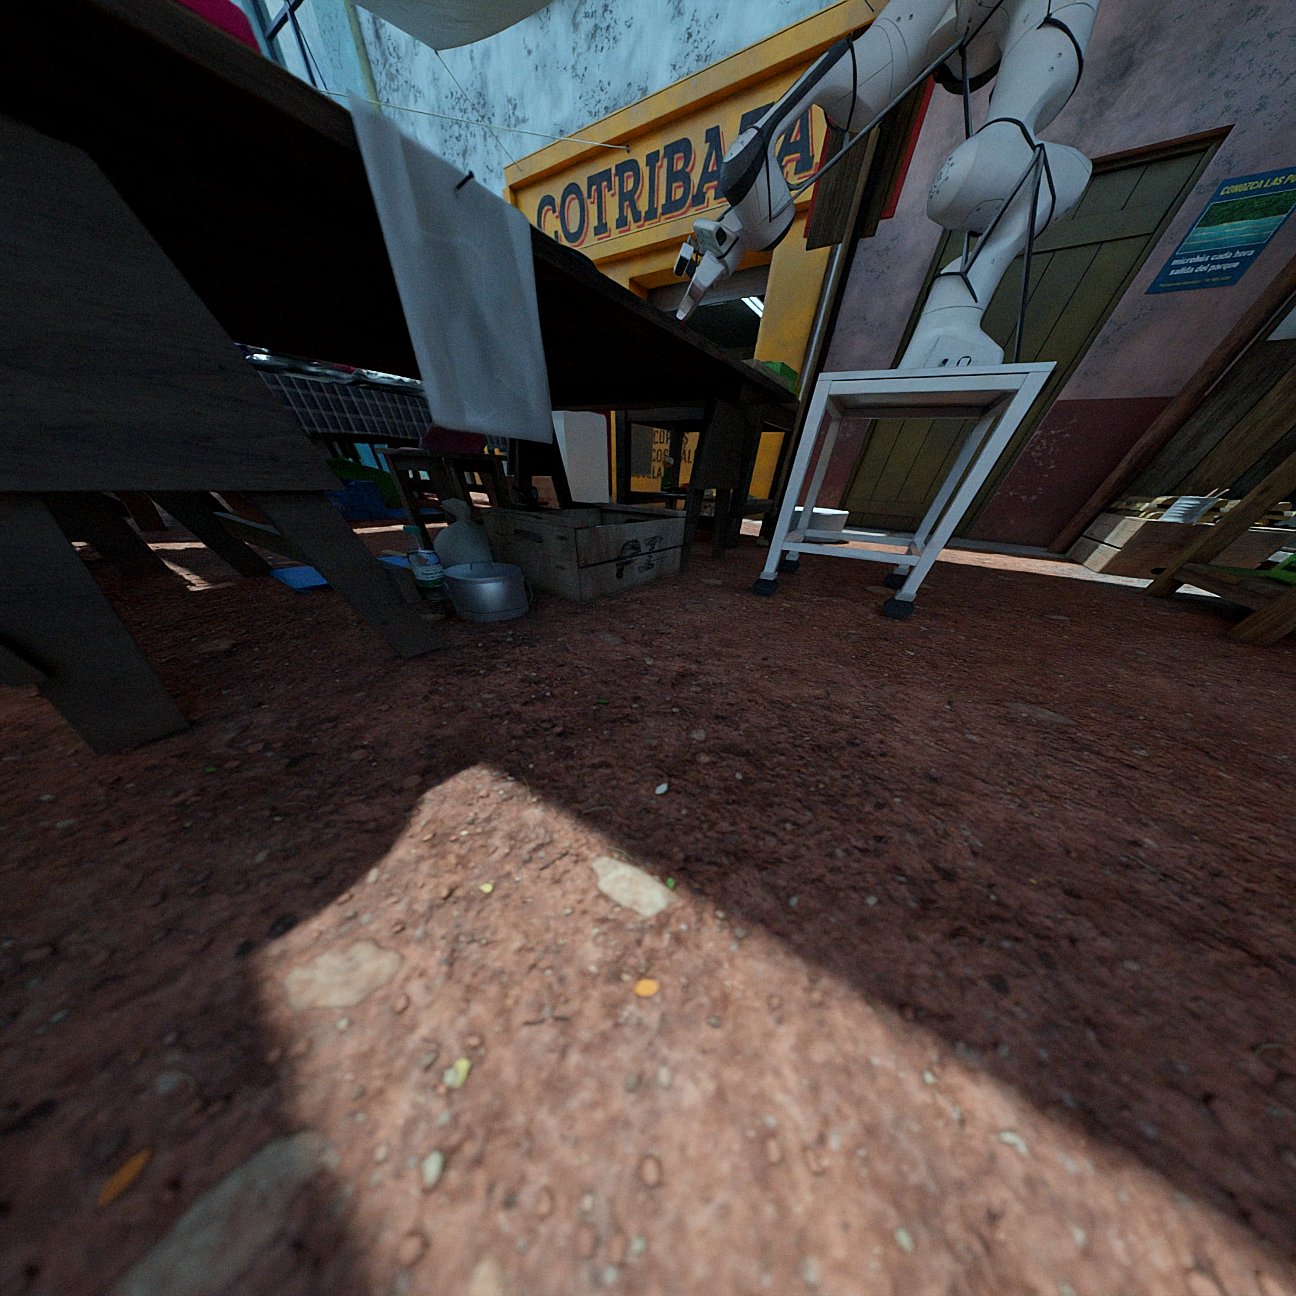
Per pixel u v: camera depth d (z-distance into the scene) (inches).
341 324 28.15
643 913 11.11
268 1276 5.99
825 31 65.73
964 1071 8.50
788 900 11.76
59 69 9.94
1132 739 20.55
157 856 12.01
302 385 60.94
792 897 11.74
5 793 13.97
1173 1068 8.73
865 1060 8.61
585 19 83.50
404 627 23.72
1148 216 62.62
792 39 67.91
